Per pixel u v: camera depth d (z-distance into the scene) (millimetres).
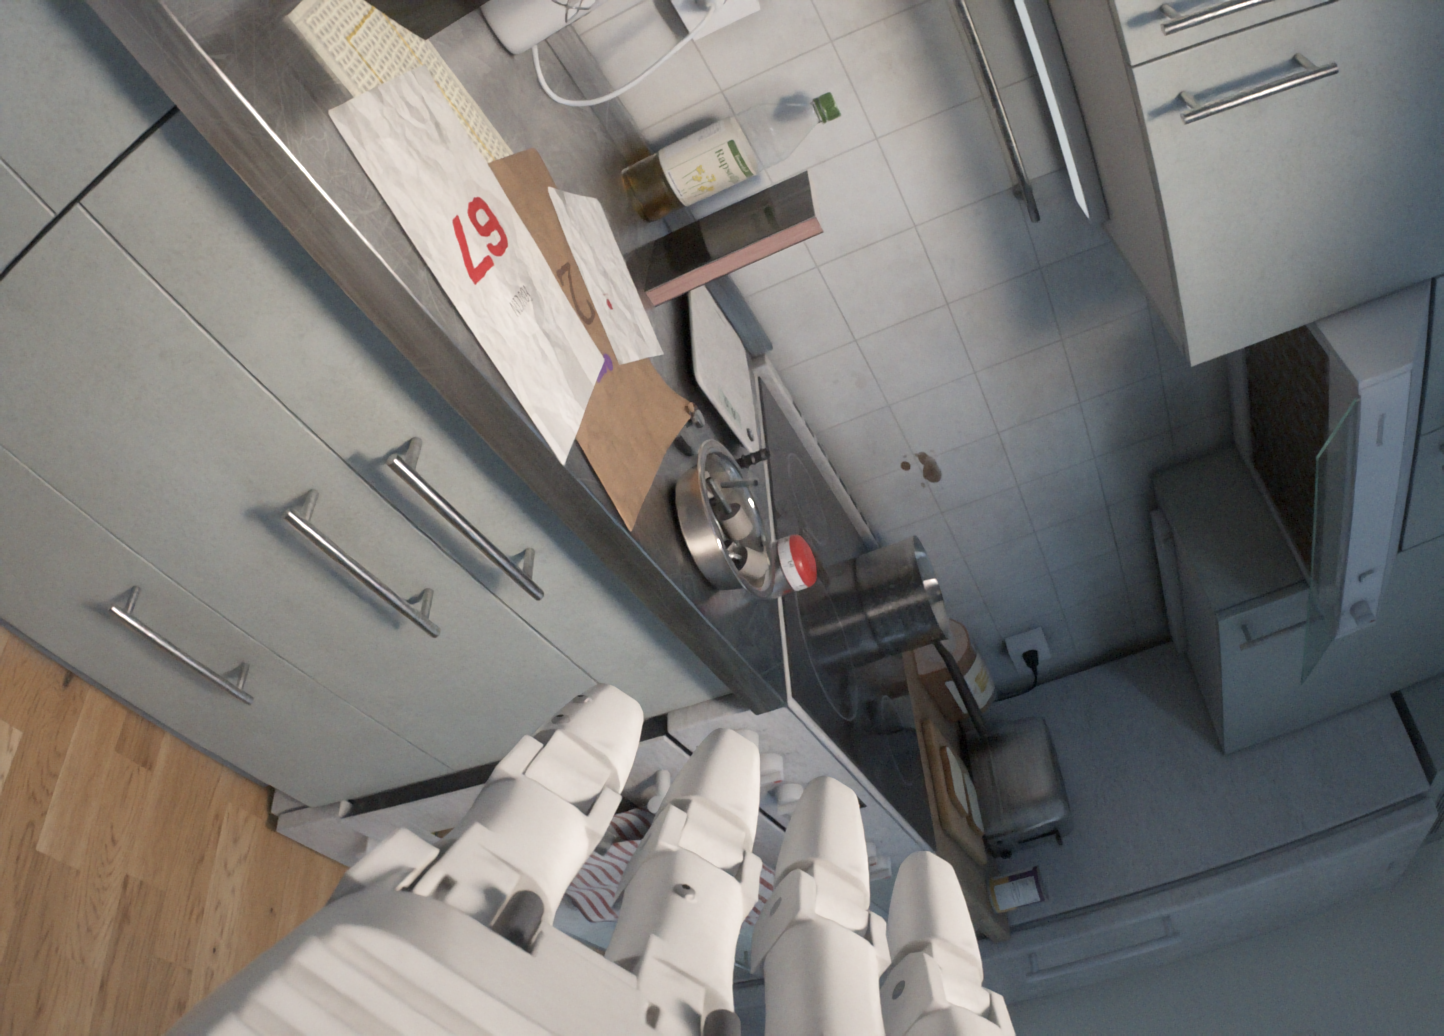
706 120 1114
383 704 1032
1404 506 1214
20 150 496
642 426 878
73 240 556
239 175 502
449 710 1046
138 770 1132
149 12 415
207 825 1209
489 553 771
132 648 935
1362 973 1875
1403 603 1430
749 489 979
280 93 501
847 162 1167
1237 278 910
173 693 1008
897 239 1260
